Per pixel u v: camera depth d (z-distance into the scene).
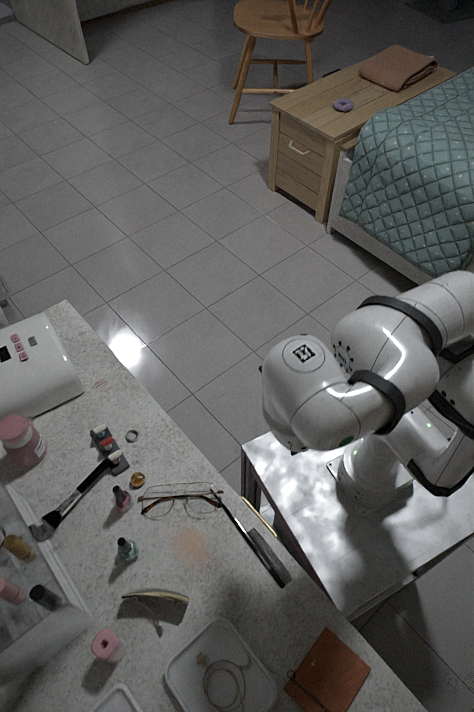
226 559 0.785
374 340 0.507
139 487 0.857
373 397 0.466
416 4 4.193
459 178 1.713
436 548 0.927
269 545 0.798
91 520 0.823
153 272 2.263
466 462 0.648
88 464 0.883
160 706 0.671
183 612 0.740
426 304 0.533
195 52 3.672
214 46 3.734
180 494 0.849
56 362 0.920
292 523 0.956
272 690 0.676
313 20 2.794
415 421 0.770
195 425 1.785
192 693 0.676
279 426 0.543
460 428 0.610
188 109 3.163
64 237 2.412
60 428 0.927
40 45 3.749
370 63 2.396
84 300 2.159
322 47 3.717
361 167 2.016
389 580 0.894
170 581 0.766
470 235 1.770
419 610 1.421
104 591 0.757
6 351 0.924
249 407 1.830
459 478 0.695
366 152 1.958
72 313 1.101
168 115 3.118
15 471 0.876
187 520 0.822
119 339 2.026
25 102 3.221
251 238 2.404
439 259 1.897
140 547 0.796
